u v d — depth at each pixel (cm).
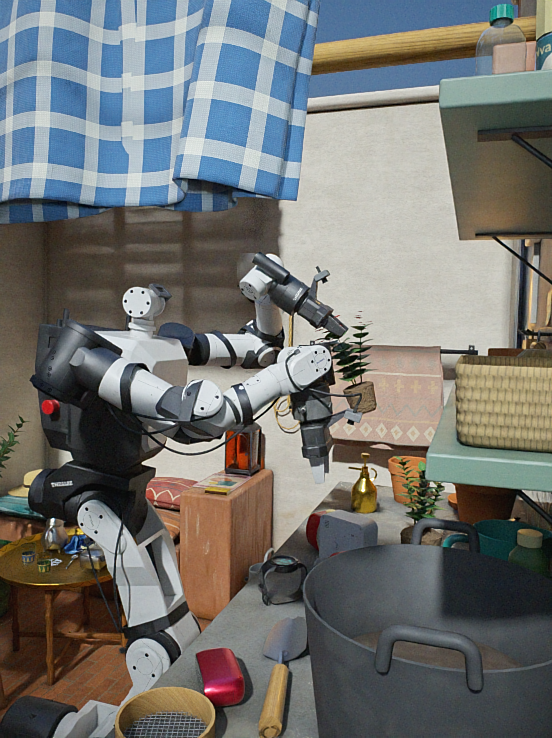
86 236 348.2
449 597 76.6
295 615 98.7
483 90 44.3
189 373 331.2
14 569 225.0
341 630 73.7
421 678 49.9
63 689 213.9
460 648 47.4
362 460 301.7
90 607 278.8
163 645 130.9
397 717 51.6
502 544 91.3
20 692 210.9
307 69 36.0
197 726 70.0
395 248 289.8
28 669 225.7
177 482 307.7
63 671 225.4
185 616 139.5
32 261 348.2
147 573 131.4
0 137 40.2
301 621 94.0
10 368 335.3
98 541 132.4
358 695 53.9
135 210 336.3
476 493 135.8
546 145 53.5
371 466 300.4
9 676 220.5
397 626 49.5
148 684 129.8
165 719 70.4
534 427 47.4
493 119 47.4
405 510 158.6
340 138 295.3
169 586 142.4
